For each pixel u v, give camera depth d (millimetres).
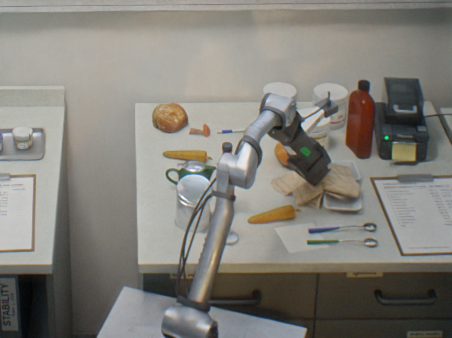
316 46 3291
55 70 3338
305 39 3282
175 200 2922
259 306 2791
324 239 2769
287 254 2720
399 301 2727
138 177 3017
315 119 2834
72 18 3264
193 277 2755
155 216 2863
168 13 3253
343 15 3247
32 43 3301
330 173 2939
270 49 3297
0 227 2827
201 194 2764
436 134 3176
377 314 2796
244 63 3318
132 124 3413
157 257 2719
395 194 2920
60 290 3034
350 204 2892
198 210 2606
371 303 2782
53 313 2807
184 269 2657
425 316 2797
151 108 3328
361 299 2777
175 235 2793
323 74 3330
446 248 2722
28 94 3330
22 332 2911
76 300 3703
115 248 3611
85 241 3601
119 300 2729
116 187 3511
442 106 3371
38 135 3201
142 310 2696
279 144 3034
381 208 2876
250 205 2897
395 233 2778
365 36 3275
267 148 3129
